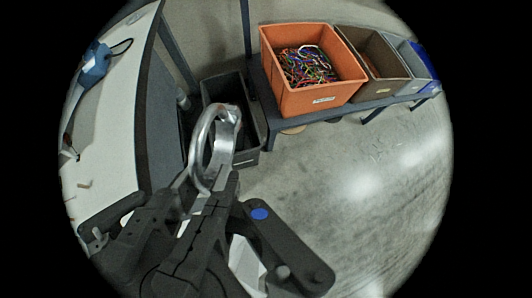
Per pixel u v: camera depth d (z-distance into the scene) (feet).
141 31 0.973
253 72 2.736
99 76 0.818
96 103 0.815
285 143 3.803
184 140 2.742
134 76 0.835
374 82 1.872
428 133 3.784
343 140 3.790
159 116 1.510
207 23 2.083
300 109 2.300
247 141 3.022
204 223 0.212
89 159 0.719
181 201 0.334
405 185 3.458
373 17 2.129
